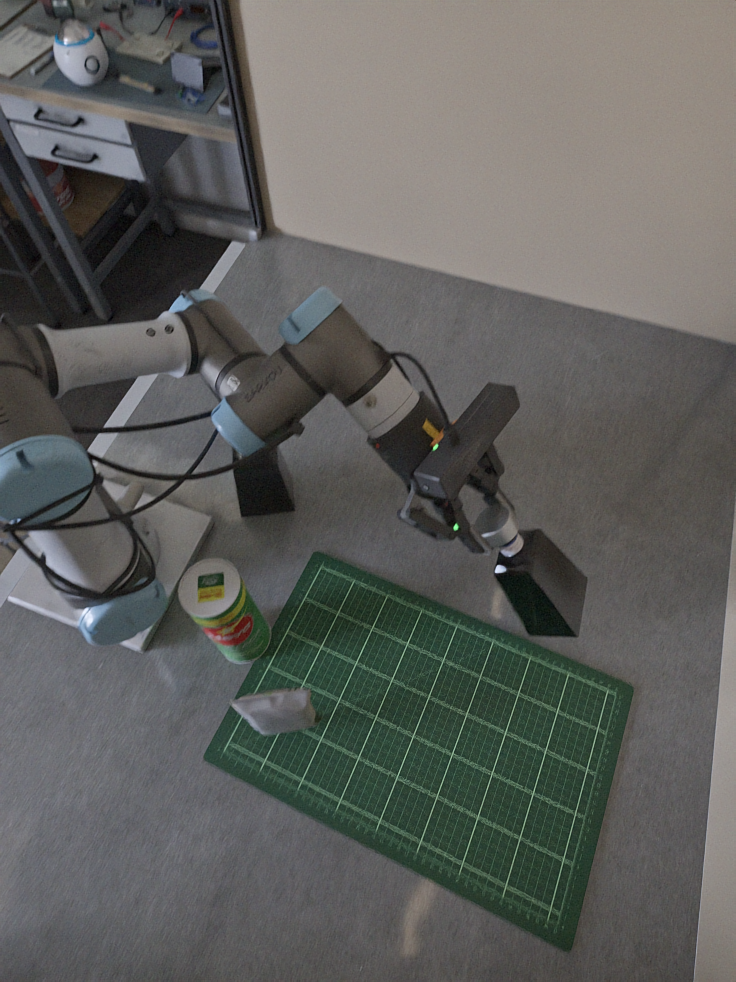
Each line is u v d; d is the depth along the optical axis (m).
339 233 1.152
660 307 1.044
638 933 0.654
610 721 0.755
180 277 2.447
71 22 1.433
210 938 0.655
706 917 0.647
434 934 0.655
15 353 0.487
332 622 0.819
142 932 0.658
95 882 0.681
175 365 0.593
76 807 0.717
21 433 0.430
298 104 0.969
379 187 1.042
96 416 2.120
